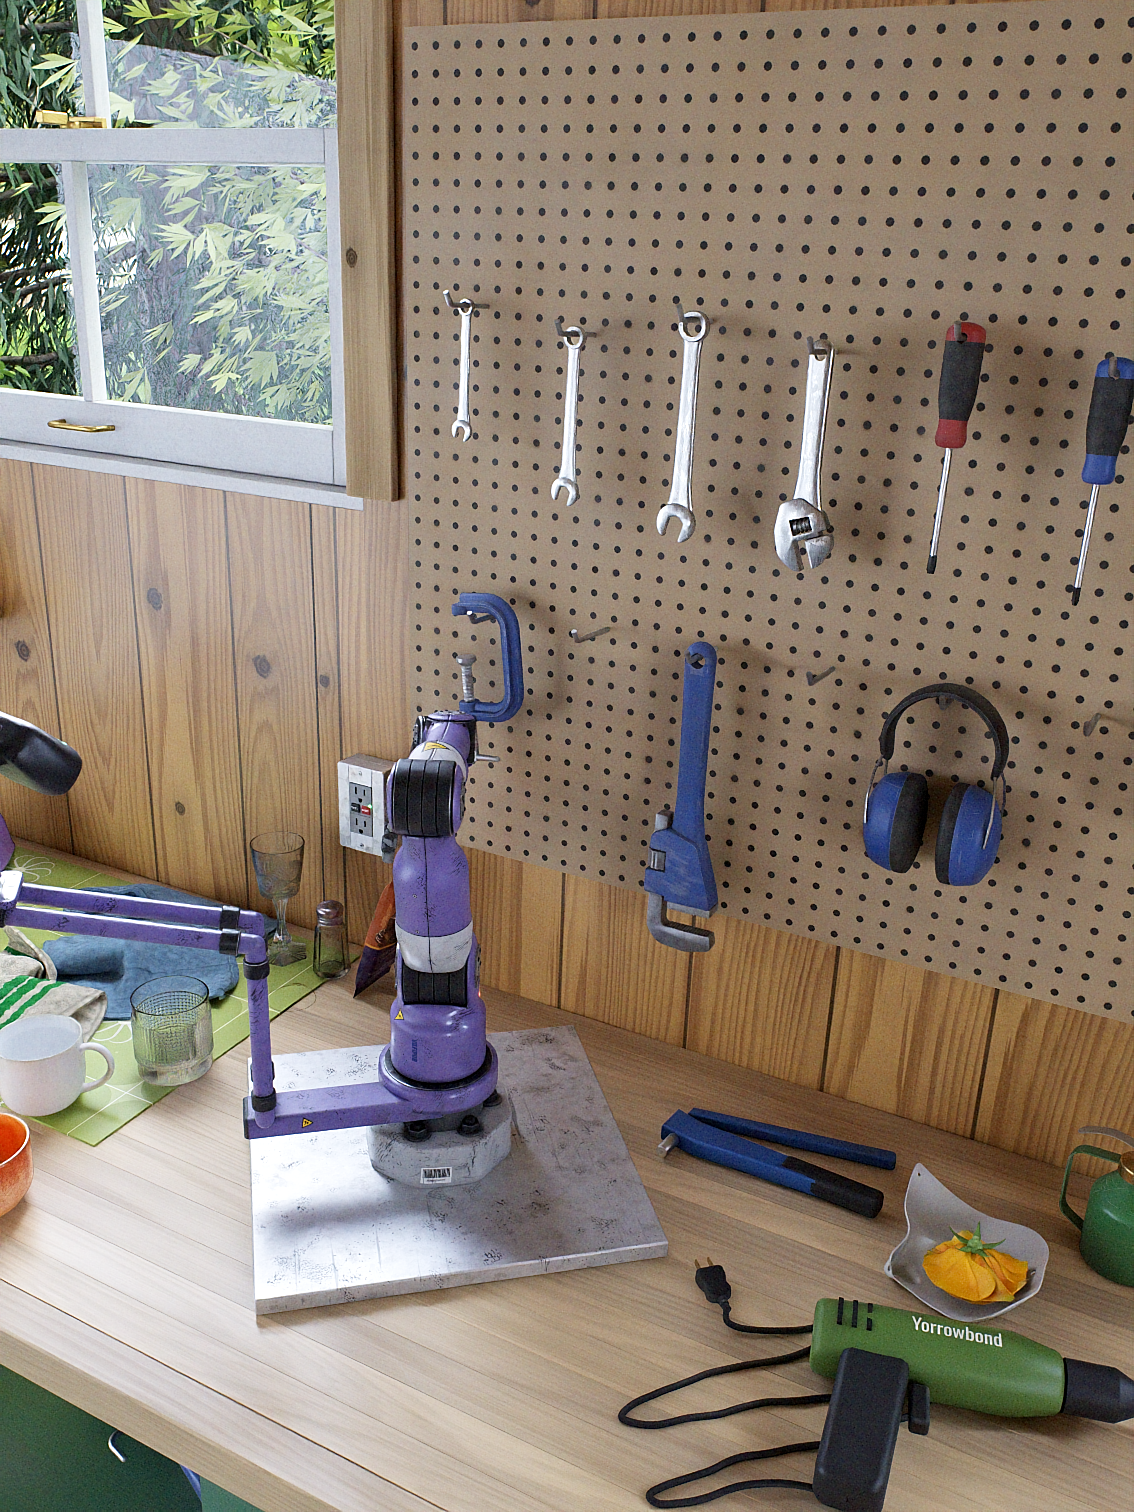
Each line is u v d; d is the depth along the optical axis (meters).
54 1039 1.475
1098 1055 1.356
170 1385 1.109
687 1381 1.125
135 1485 1.498
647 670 1.436
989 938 1.345
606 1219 1.286
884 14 1.137
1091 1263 1.268
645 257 1.299
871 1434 1.028
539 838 1.572
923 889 1.363
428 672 1.575
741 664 1.382
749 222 1.243
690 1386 1.126
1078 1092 1.379
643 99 1.254
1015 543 1.218
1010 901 1.323
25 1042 1.465
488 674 1.535
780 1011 1.519
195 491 1.694
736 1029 1.555
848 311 1.225
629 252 1.305
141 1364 1.128
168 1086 1.486
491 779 1.579
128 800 1.931
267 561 1.673
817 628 1.332
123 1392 1.101
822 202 1.207
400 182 1.428
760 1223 1.316
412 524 1.522
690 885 1.417
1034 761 1.270
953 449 1.218
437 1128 1.328
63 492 1.805
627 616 1.428
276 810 1.797
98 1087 1.443
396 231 1.448
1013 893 1.319
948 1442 1.082
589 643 1.460
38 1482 1.498
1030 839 1.295
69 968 1.666
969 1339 1.097
